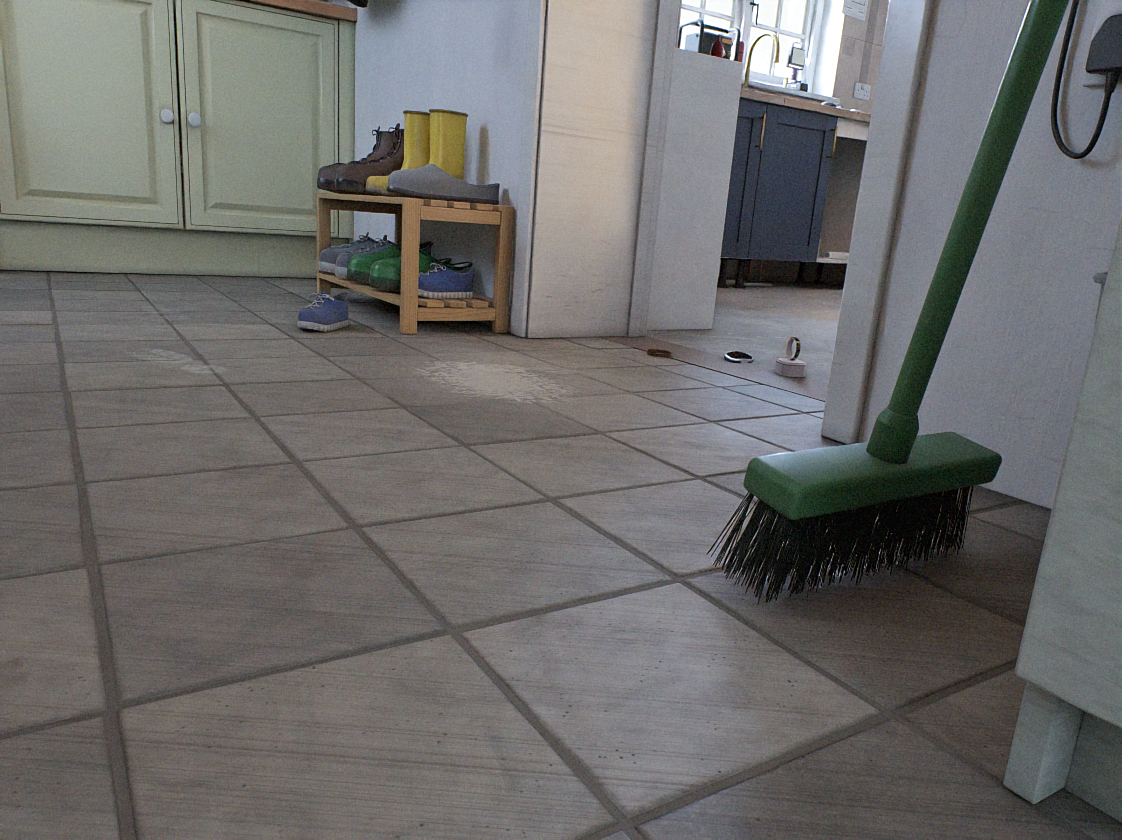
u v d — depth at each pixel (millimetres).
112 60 2422
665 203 2154
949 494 749
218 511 742
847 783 437
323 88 2750
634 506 836
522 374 1473
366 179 2104
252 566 637
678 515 820
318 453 930
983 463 716
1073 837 411
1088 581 380
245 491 798
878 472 642
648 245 2034
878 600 661
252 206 2724
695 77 2107
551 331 1943
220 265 2764
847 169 4609
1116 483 367
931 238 1029
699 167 2185
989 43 952
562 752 447
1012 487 964
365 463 908
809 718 492
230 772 410
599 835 389
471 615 586
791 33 4773
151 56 2478
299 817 383
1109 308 364
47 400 1069
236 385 1231
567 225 1895
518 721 467
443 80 2206
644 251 2020
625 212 1973
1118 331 362
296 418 1070
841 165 4642
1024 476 951
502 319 1955
